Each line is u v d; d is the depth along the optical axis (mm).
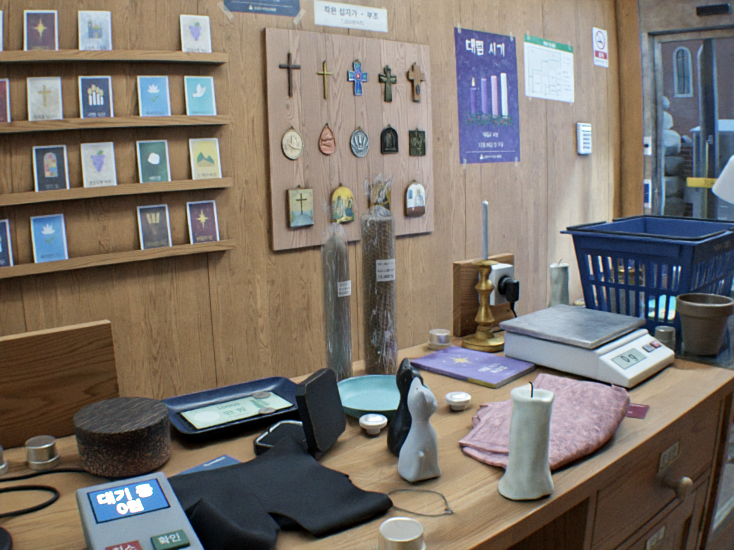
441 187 2657
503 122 2850
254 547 552
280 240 2203
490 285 1167
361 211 2399
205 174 2007
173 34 1895
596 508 732
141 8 1820
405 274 2589
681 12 3047
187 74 1943
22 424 783
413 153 2515
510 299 1246
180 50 1917
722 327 1042
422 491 673
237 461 756
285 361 2290
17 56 1578
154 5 1843
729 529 1137
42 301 1754
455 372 1035
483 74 2738
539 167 3045
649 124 3335
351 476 714
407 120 2485
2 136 1627
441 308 2737
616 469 714
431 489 676
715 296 1105
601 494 733
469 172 2749
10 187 1660
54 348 803
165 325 2000
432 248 2664
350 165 2345
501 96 2824
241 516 613
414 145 2511
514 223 2971
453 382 1014
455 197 2713
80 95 1740
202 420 865
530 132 2977
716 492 1028
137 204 1900
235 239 2064
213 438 825
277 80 2121
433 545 568
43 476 703
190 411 898
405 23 2445
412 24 2467
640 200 3444
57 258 1751
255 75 2087
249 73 2072
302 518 598
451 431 827
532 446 629
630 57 3349
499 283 1259
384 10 2375
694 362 1031
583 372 983
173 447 797
